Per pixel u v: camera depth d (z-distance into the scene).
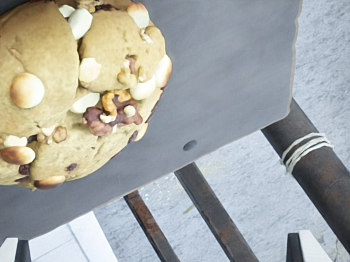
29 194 0.463
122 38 0.359
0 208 0.460
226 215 1.113
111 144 0.390
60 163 0.379
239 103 0.497
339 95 2.344
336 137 2.521
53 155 0.372
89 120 0.363
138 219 1.923
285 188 2.610
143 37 0.364
